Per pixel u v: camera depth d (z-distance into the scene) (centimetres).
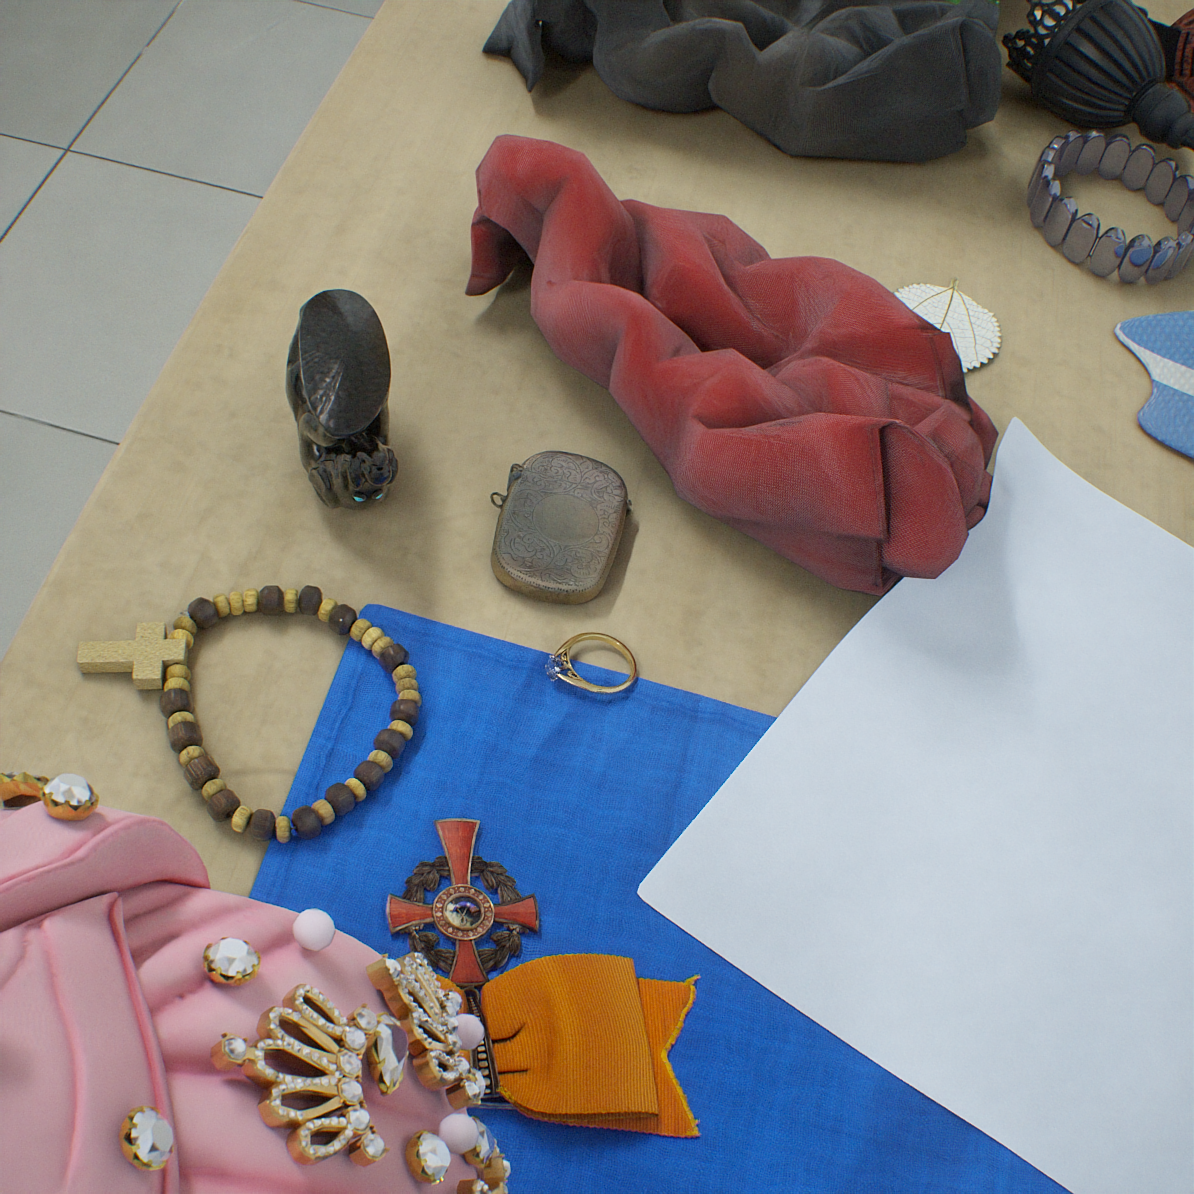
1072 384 53.8
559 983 36.6
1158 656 47.1
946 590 46.2
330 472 43.2
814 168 58.6
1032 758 43.9
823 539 44.8
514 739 41.7
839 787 42.3
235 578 43.4
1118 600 48.1
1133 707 45.7
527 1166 34.9
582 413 49.1
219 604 42.0
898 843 41.6
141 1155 18.0
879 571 44.1
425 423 47.8
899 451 42.0
